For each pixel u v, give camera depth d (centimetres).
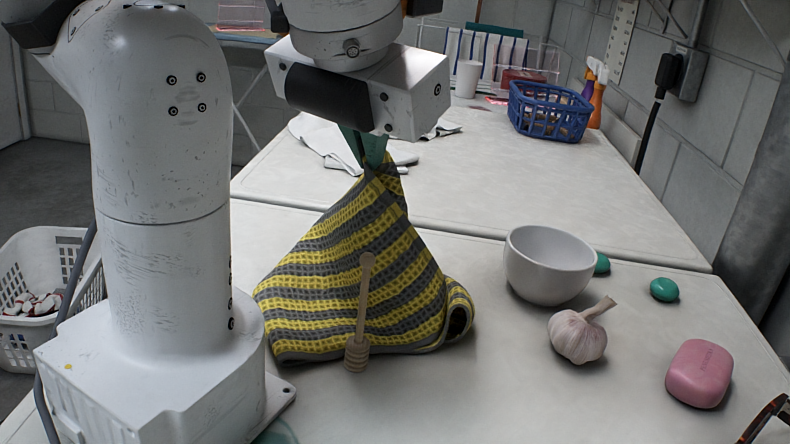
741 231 67.0
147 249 28.1
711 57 101.1
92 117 25.3
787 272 69.9
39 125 338.8
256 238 62.4
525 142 110.5
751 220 65.3
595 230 75.3
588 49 196.3
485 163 95.4
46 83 324.3
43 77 322.8
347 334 46.4
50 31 28.8
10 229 233.9
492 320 53.1
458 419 40.8
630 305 58.2
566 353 47.1
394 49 36.6
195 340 32.1
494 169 93.1
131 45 23.7
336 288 51.4
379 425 39.5
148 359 31.5
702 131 102.3
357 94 34.3
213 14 293.2
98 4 27.6
